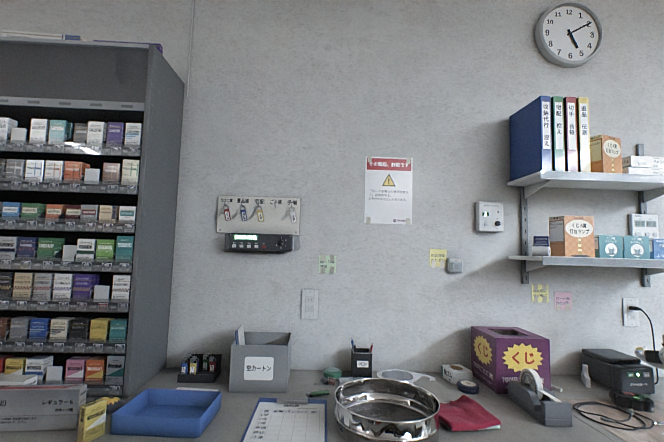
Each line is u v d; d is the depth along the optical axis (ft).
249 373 3.990
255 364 4.001
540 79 5.261
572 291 5.011
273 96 5.082
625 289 5.043
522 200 5.040
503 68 5.254
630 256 4.520
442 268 4.967
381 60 5.191
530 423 3.445
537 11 5.351
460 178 5.087
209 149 4.981
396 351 4.846
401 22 5.253
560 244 4.588
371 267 4.930
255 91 5.078
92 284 3.862
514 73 5.254
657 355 4.071
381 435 2.853
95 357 3.851
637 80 5.319
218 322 4.787
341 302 4.873
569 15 5.286
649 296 5.048
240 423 3.273
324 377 4.365
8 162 3.903
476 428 3.226
